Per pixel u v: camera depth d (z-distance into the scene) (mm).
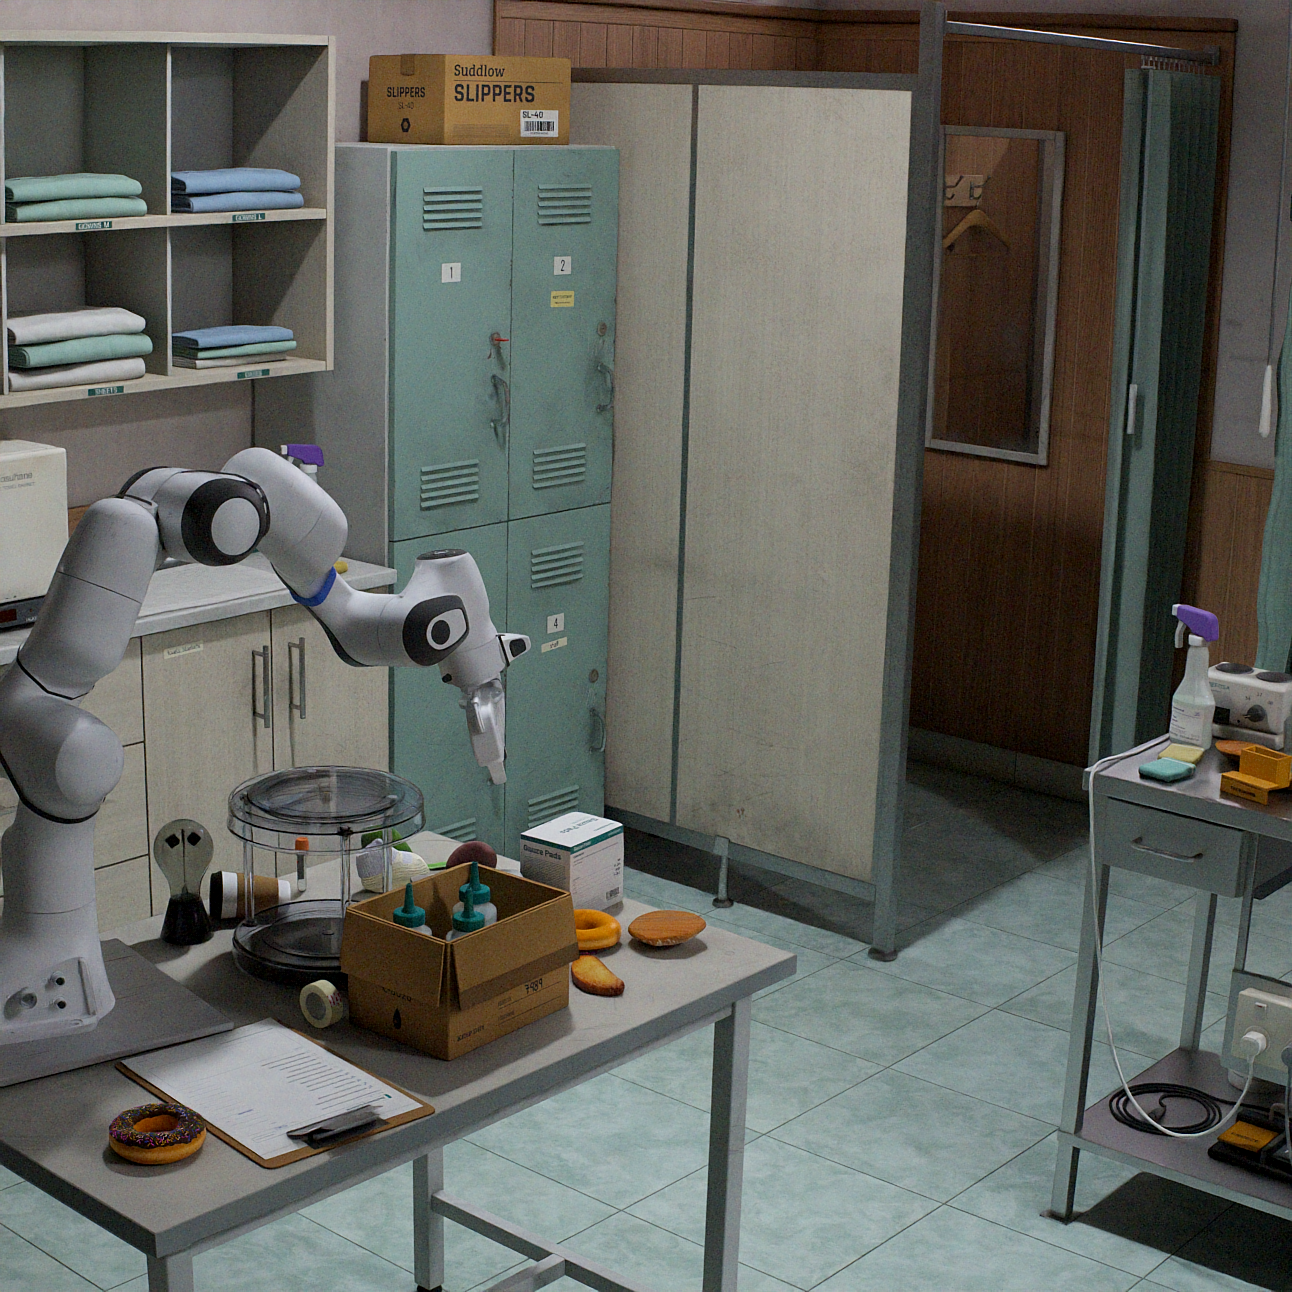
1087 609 5828
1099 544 5767
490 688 2989
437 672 4745
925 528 6132
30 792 2435
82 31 3898
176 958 2783
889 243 4483
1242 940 3376
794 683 4865
